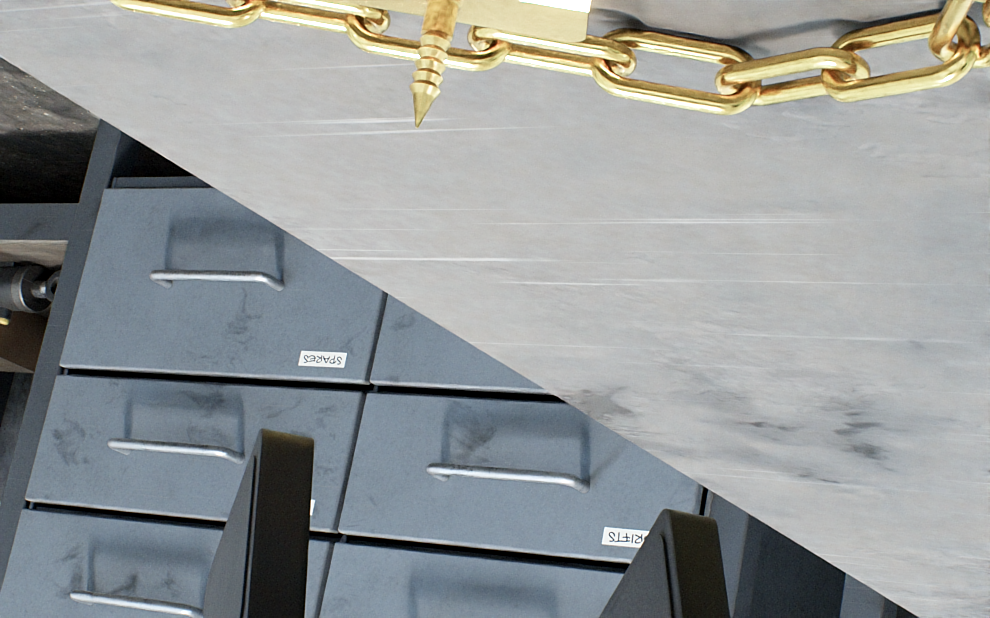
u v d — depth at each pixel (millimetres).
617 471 2331
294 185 324
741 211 295
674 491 2286
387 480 2491
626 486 2319
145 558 2645
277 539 140
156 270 2744
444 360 2508
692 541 153
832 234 297
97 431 2763
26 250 3057
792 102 251
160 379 2777
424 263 354
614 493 2324
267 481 144
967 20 215
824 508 501
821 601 2582
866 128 255
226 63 276
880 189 275
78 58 286
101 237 2883
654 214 304
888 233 292
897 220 286
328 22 241
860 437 420
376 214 331
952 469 432
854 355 359
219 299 2730
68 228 2963
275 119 295
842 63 223
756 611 2403
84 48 281
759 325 352
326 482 2537
